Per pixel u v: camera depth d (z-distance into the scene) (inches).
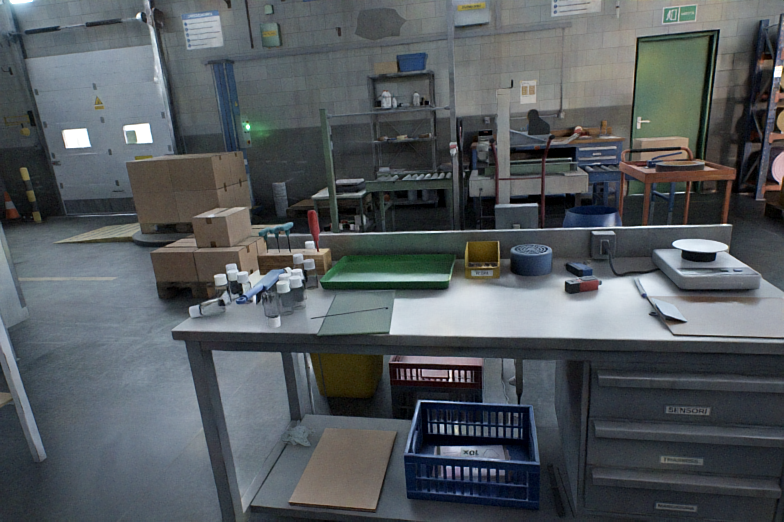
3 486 79.55
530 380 98.96
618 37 252.80
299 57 286.05
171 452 84.91
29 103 328.26
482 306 50.68
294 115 296.84
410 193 286.19
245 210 168.00
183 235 243.32
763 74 245.77
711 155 260.94
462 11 256.36
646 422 44.93
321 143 298.87
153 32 294.96
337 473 64.91
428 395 95.48
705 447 44.57
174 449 85.65
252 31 286.67
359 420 76.79
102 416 97.29
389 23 271.29
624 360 43.32
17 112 332.02
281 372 109.30
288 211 280.59
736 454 44.22
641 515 47.89
